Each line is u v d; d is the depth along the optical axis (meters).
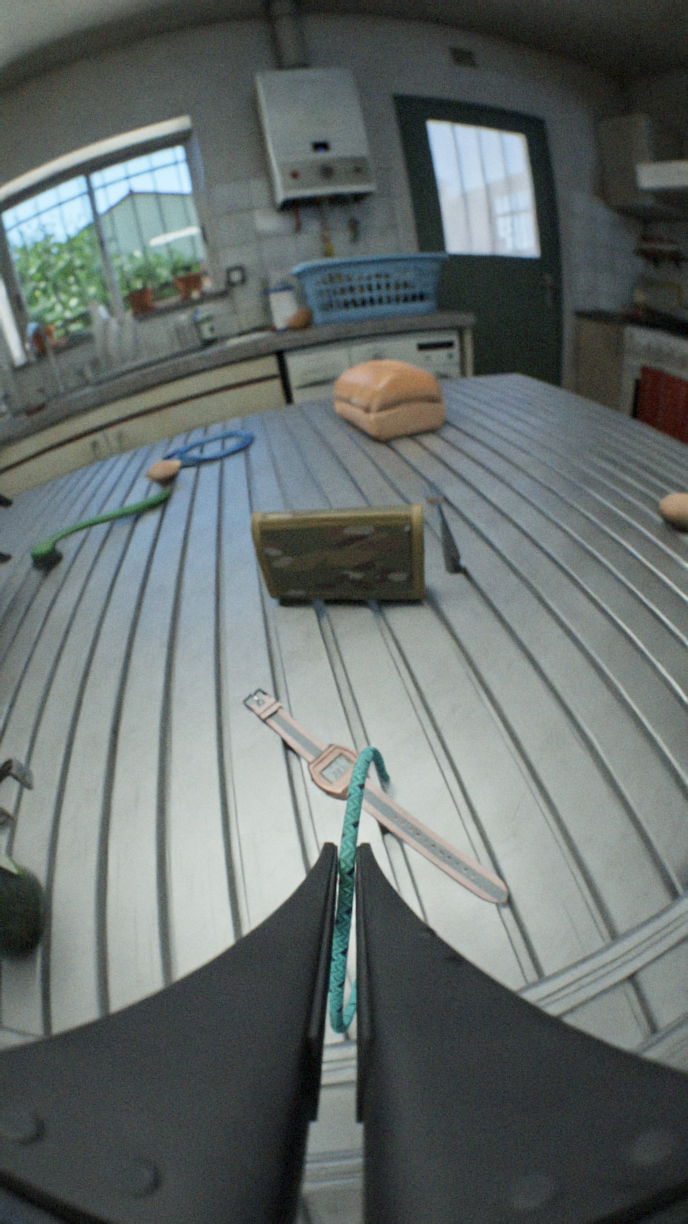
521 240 1.412
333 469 0.621
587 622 0.316
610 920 0.153
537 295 1.595
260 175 1.090
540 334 1.734
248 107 0.852
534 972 0.151
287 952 0.056
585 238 1.378
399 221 1.309
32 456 1.136
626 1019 0.107
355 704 0.298
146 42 0.476
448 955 0.054
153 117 0.790
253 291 1.426
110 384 1.061
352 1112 0.101
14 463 1.137
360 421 0.697
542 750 0.242
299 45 0.588
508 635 0.337
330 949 0.069
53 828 0.243
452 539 0.428
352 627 0.357
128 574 0.486
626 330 1.405
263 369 1.170
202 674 0.341
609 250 1.417
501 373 1.854
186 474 0.723
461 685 0.294
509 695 0.279
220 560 0.495
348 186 1.043
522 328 1.708
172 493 0.663
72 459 1.188
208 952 0.176
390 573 0.343
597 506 0.448
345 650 0.338
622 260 1.452
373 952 0.058
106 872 0.226
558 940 0.154
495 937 0.164
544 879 0.182
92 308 1.346
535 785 0.237
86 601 0.457
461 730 0.266
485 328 1.691
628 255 1.429
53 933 0.179
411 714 0.283
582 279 1.535
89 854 0.225
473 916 0.176
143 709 0.320
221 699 0.333
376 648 0.335
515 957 0.153
